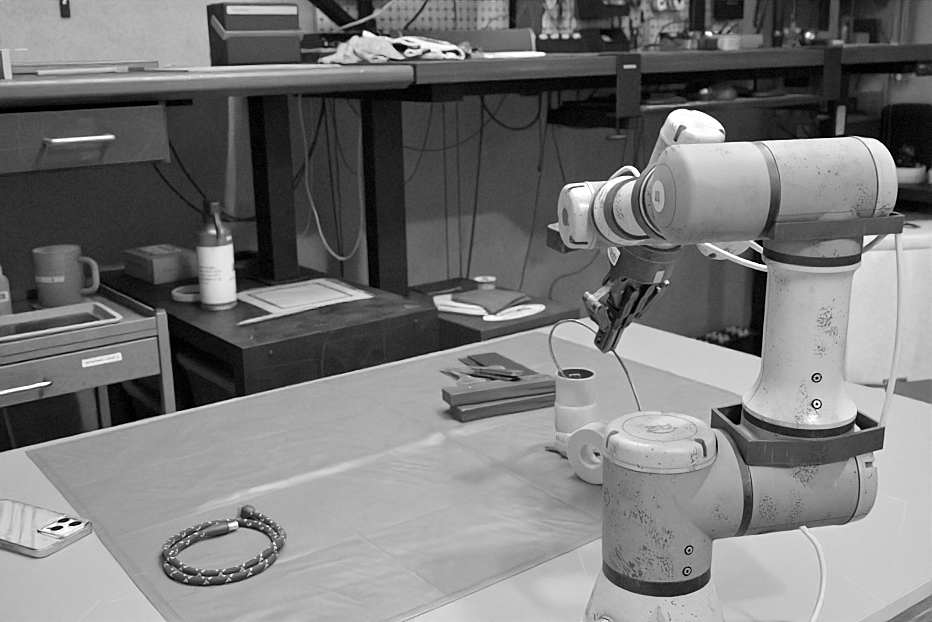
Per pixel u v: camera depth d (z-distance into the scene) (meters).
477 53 2.206
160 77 1.557
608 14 2.928
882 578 0.990
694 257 3.590
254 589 0.994
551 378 1.483
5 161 1.455
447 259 2.833
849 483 0.822
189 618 0.946
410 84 2.010
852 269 0.780
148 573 1.030
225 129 2.438
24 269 2.212
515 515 1.139
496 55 2.122
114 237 2.320
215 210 1.839
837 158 0.760
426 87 1.970
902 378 2.436
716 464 0.807
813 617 0.807
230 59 2.005
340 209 2.594
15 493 1.228
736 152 0.752
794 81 3.044
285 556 1.058
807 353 0.798
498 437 1.367
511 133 2.982
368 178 2.188
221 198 2.463
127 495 1.213
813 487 0.816
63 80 1.472
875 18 3.377
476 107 2.887
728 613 0.936
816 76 3.024
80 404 2.339
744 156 0.750
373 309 1.865
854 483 0.823
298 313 1.849
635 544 0.809
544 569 1.022
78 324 1.623
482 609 0.951
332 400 1.527
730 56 2.365
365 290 2.014
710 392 1.524
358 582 1.003
